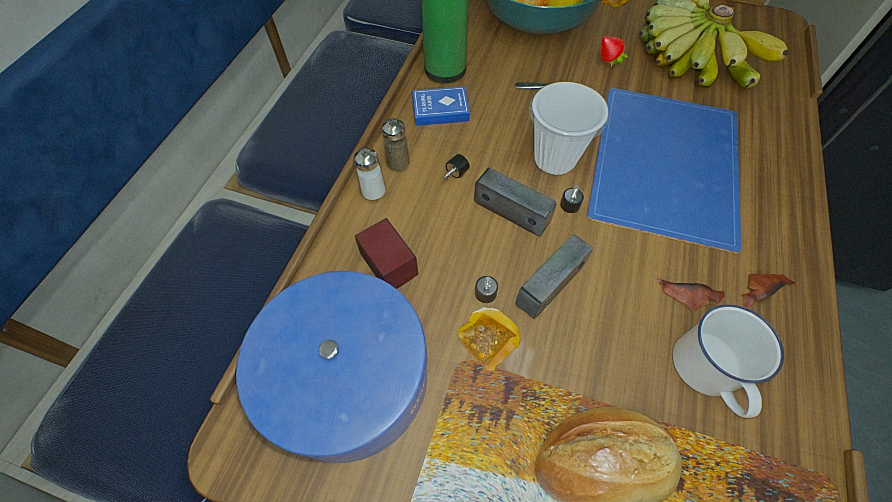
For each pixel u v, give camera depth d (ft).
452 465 1.671
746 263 2.095
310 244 2.128
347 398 1.514
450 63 2.585
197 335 2.857
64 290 2.855
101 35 2.481
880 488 3.787
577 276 2.065
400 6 4.586
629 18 3.020
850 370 4.279
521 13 2.603
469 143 2.470
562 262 1.910
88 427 2.589
